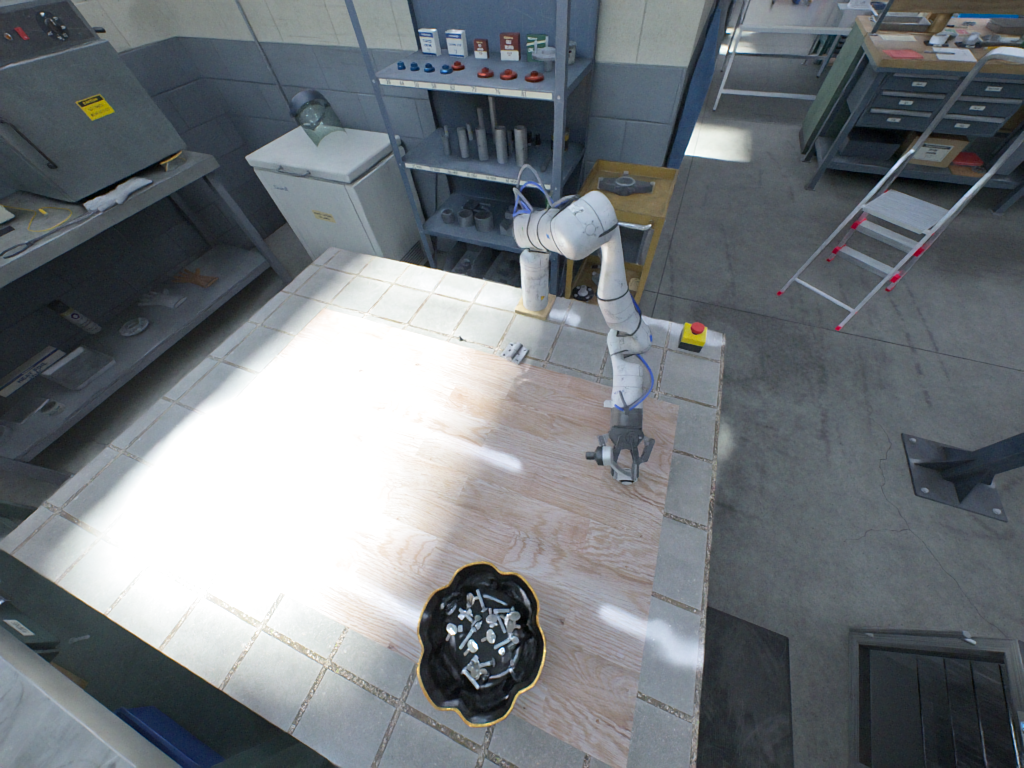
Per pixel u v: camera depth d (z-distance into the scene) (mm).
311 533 843
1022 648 847
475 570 728
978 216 2806
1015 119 3112
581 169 1839
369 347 1179
